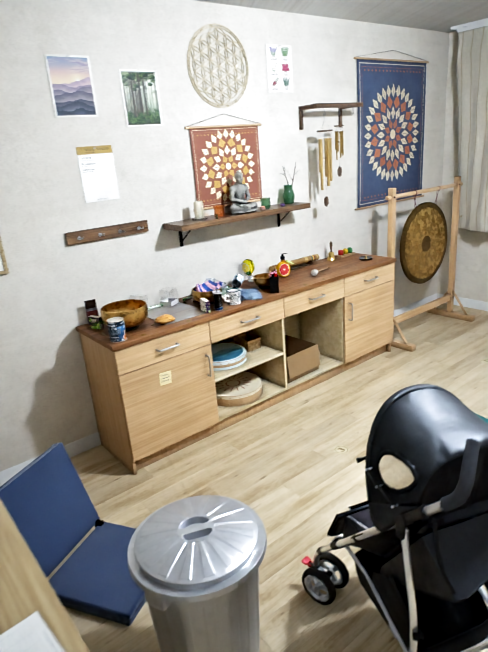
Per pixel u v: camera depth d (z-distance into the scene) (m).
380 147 4.338
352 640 1.840
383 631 1.864
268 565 2.199
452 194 5.013
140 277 3.177
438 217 4.489
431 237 4.475
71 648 1.027
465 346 4.264
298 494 2.630
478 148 4.484
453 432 1.351
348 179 4.191
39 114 2.617
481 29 4.219
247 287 3.509
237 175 3.325
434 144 4.846
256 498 2.626
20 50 2.503
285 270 3.675
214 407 3.147
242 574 1.530
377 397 3.546
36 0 2.501
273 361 3.579
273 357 3.411
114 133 2.883
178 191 3.219
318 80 3.760
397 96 4.343
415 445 1.350
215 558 1.553
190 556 1.560
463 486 1.089
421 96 4.547
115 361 2.661
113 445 3.052
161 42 2.945
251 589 1.627
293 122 3.694
